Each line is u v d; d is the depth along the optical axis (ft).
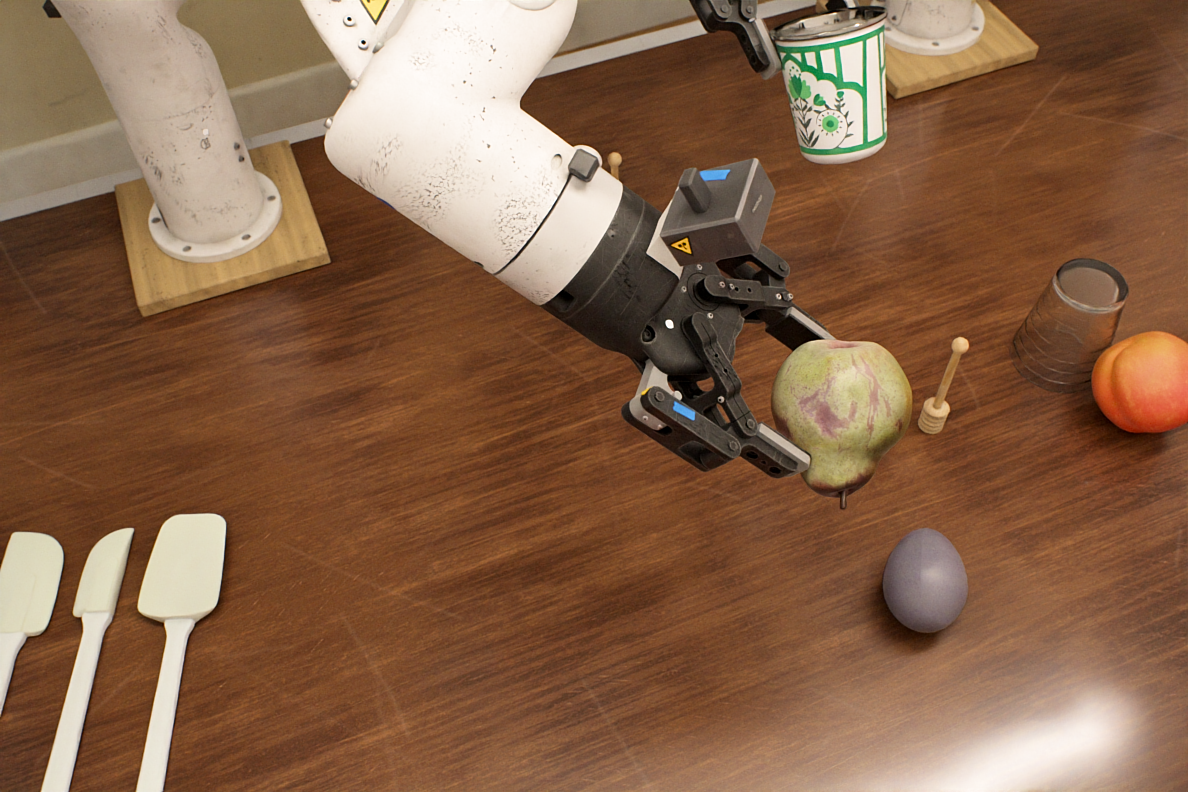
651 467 2.997
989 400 3.104
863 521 2.878
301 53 7.566
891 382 1.899
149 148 3.143
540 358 3.237
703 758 2.515
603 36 8.415
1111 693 2.582
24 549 2.863
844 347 2.004
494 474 2.996
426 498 2.955
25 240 3.592
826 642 2.678
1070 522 2.861
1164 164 3.672
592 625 2.721
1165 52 4.035
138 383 3.219
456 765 2.520
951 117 3.844
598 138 3.823
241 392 3.189
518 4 1.720
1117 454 2.983
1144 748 2.502
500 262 1.773
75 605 2.759
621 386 3.167
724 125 3.848
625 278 1.773
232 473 3.020
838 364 1.903
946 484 2.940
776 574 2.792
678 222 1.685
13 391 3.213
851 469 1.926
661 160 3.746
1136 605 2.715
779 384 1.978
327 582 2.811
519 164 1.703
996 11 4.118
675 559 2.825
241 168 3.342
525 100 3.959
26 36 6.739
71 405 3.176
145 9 2.788
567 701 2.605
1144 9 4.197
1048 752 2.503
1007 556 2.806
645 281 1.782
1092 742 2.514
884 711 2.570
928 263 3.427
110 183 3.763
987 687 2.599
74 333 3.343
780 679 2.624
